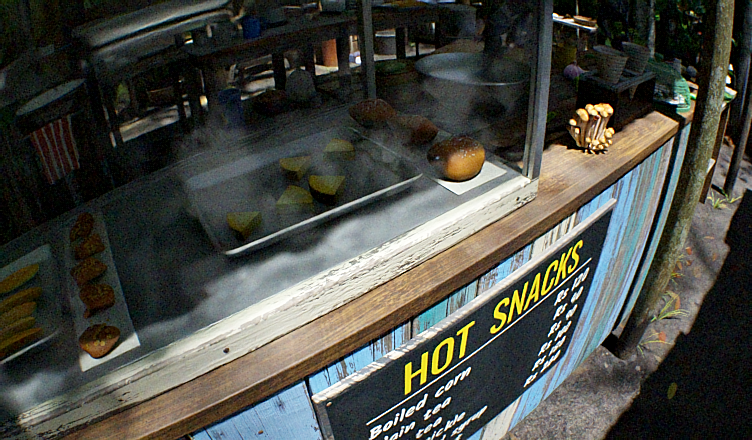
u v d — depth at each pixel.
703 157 0.870
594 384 1.283
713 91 0.769
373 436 0.586
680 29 3.859
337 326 0.465
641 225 1.007
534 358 0.851
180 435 0.375
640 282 1.337
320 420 0.490
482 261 0.544
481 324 0.609
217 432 0.411
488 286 0.594
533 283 0.657
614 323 1.332
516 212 0.614
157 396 0.387
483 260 0.545
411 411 0.614
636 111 0.902
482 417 0.838
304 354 0.436
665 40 4.463
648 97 0.957
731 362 1.202
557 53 1.188
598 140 0.767
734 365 1.184
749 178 2.325
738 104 2.777
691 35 3.635
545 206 0.622
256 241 0.485
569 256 0.706
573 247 0.700
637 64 0.882
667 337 1.382
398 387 0.553
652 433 1.073
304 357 0.433
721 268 1.635
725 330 1.336
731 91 1.656
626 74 0.891
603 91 0.803
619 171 0.722
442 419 0.706
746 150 2.707
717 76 0.742
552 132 0.831
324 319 0.474
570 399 1.253
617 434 1.106
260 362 0.428
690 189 0.934
